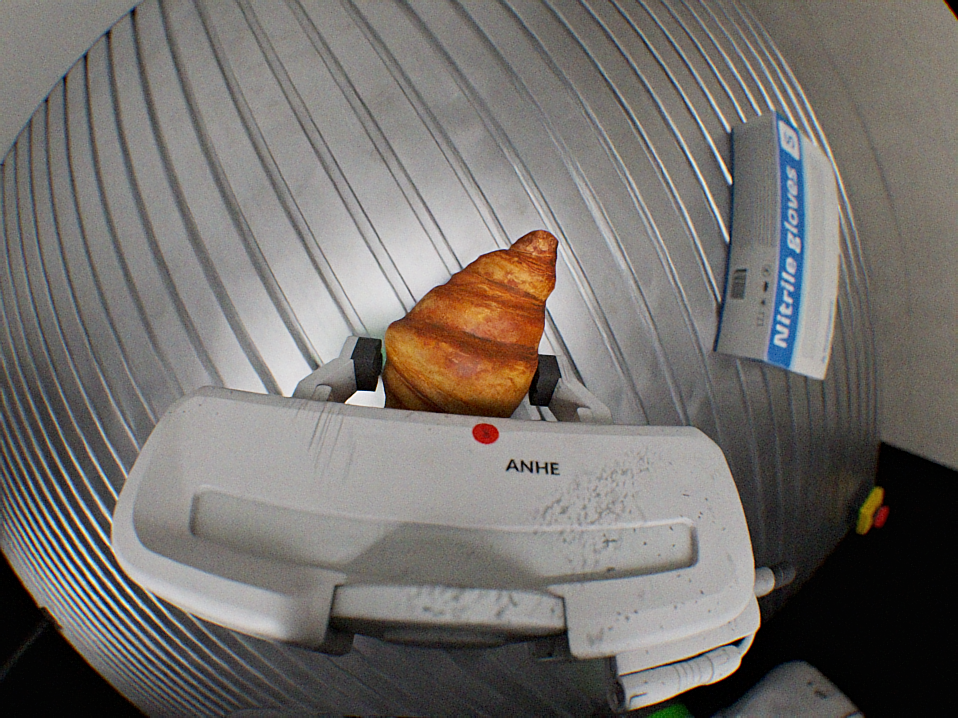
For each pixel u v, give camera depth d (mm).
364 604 60
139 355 228
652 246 270
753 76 260
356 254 243
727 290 278
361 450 98
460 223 249
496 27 226
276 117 218
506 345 135
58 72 137
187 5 174
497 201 250
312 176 230
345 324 250
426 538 83
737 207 264
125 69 176
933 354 274
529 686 340
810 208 218
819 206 219
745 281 255
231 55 199
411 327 138
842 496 384
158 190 211
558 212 257
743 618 73
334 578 69
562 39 234
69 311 208
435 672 311
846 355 333
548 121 246
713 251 278
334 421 104
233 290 235
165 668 277
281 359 247
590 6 229
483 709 348
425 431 106
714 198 271
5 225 170
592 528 88
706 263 279
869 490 371
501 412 142
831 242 227
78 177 189
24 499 214
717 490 97
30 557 221
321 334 248
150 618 261
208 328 235
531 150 247
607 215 261
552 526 87
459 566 78
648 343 281
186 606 50
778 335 227
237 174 221
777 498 342
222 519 76
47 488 222
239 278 234
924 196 202
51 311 203
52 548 229
